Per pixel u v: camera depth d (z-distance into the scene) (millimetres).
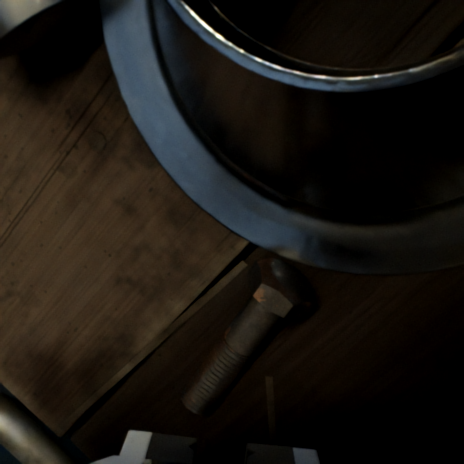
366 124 146
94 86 237
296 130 159
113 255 259
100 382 281
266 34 215
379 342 240
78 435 294
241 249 243
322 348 247
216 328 256
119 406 282
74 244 262
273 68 118
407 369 240
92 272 264
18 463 408
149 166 242
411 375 241
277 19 213
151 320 264
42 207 260
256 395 262
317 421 258
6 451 408
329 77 116
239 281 247
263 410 263
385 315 236
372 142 155
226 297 251
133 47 226
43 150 252
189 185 237
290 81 118
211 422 272
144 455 152
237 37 125
